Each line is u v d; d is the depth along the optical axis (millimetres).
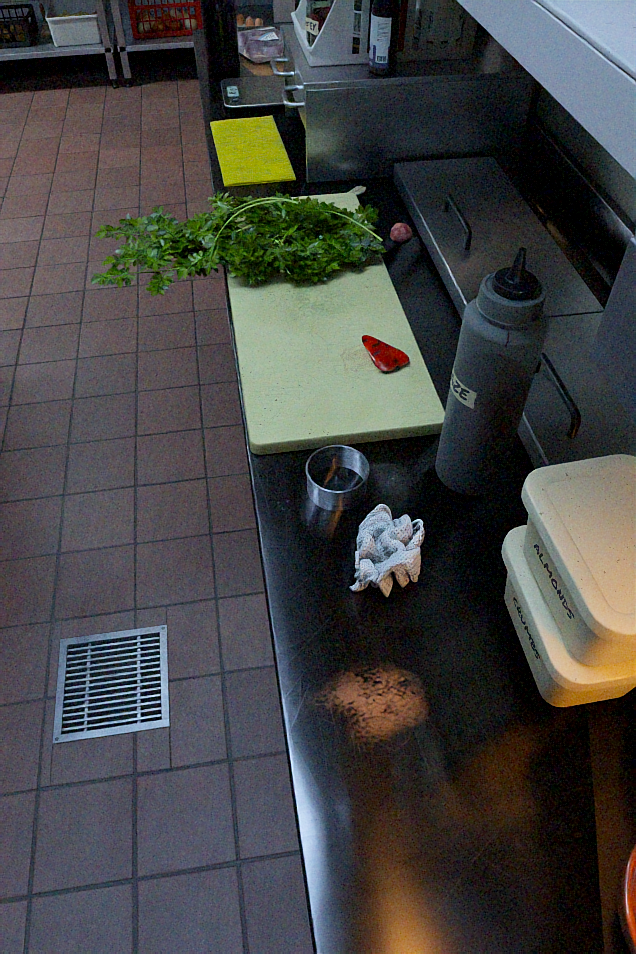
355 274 1084
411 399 898
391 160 1313
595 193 1101
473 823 585
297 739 632
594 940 528
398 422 870
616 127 282
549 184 1247
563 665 580
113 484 2034
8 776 1492
